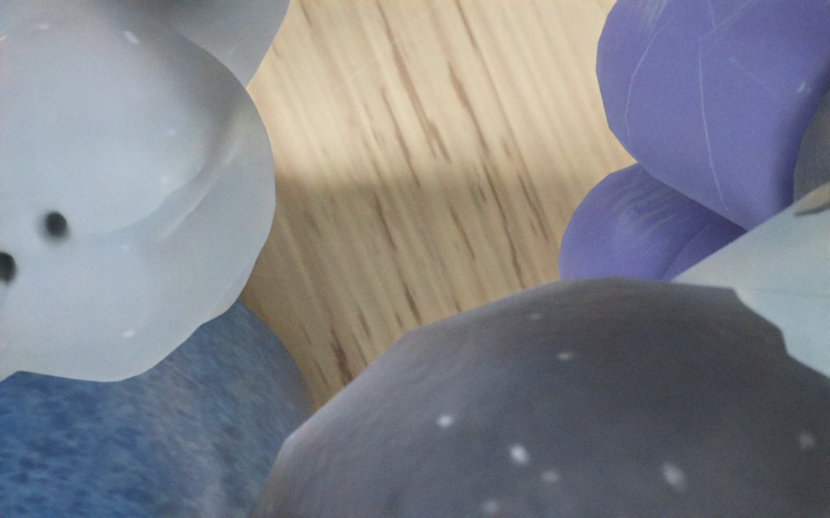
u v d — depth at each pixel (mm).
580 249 124
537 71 275
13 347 166
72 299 165
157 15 190
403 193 282
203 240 166
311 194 280
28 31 169
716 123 104
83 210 158
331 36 269
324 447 50
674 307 50
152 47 164
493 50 273
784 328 50
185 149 152
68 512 218
